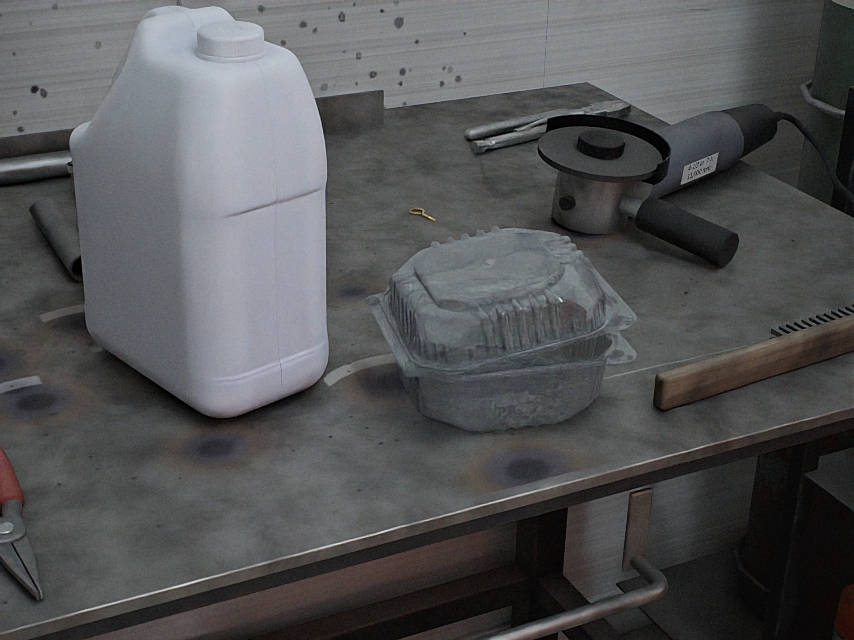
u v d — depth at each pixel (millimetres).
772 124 1508
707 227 1257
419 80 1673
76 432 990
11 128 1479
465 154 1512
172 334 983
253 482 939
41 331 1125
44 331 1126
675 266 1266
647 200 1294
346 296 1195
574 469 963
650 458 977
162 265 966
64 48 1470
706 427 1016
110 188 989
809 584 1937
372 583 1962
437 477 950
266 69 920
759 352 1064
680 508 2182
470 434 1000
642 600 1030
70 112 1500
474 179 1447
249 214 937
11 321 1140
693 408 1040
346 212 1360
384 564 1958
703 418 1028
